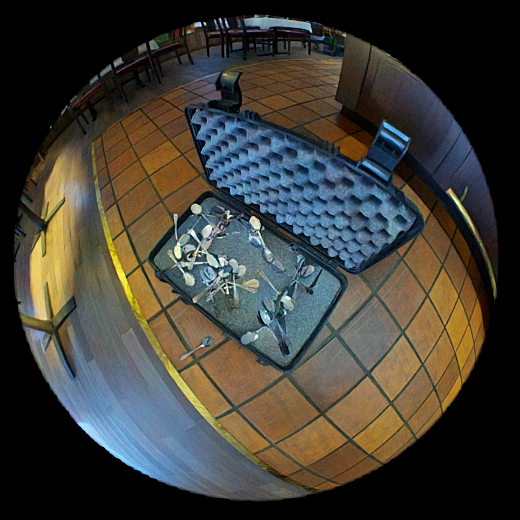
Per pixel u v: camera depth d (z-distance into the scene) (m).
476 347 0.435
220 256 0.525
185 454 0.423
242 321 0.473
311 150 0.274
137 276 0.654
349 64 0.556
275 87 1.081
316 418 0.478
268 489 0.341
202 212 0.576
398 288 0.603
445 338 0.511
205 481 0.359
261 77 1.172
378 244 0.318
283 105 0.973
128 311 0.611
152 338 0.579
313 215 0.412
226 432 0.468
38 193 0.982
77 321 0.594
